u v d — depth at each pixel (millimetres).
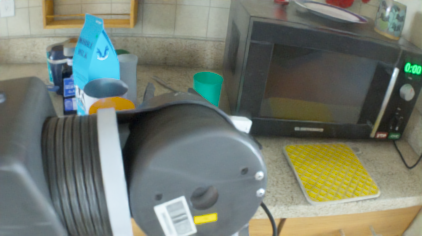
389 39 670
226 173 205
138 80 936
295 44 608
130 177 192
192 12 962
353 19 754
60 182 170
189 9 956
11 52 955
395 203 604
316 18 694
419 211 729
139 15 953
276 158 685
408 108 715
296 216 585
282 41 604
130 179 191
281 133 730
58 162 173
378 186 628
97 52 591
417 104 787
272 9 699
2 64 970
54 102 781
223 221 218
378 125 685
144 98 548
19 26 918
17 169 136
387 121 733
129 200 191
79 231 181
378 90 679
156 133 202
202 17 974
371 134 701
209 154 196
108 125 195
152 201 193
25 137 155
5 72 915
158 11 952
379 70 649
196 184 200
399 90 682
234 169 206
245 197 218
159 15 960
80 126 197
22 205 147
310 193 585
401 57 631
